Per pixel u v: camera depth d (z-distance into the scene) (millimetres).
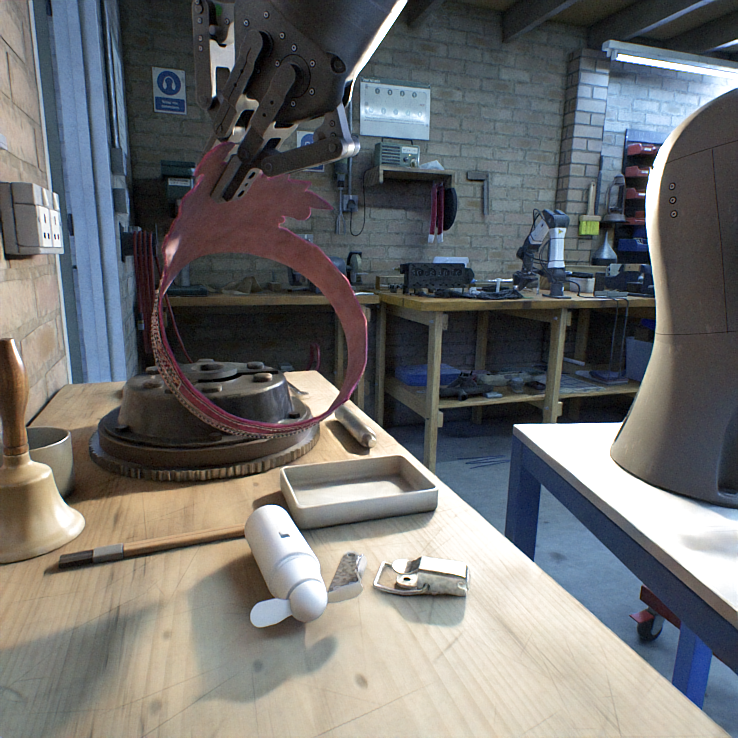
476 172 3225
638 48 3104
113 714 265
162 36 2582
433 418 2556
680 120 3637
